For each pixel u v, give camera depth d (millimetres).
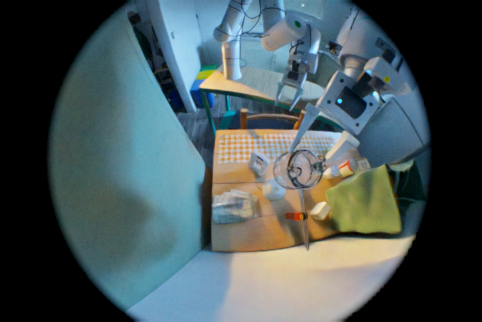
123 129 127
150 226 170
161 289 125
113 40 63
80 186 59
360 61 82
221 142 616
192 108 1710
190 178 396
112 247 80
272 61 1586
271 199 437
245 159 574
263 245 410
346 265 155
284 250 385
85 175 67
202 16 1146
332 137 636
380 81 55
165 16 545
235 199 482
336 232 405
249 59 1580
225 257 357
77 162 58
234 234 432
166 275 165
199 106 1746
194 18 1102
